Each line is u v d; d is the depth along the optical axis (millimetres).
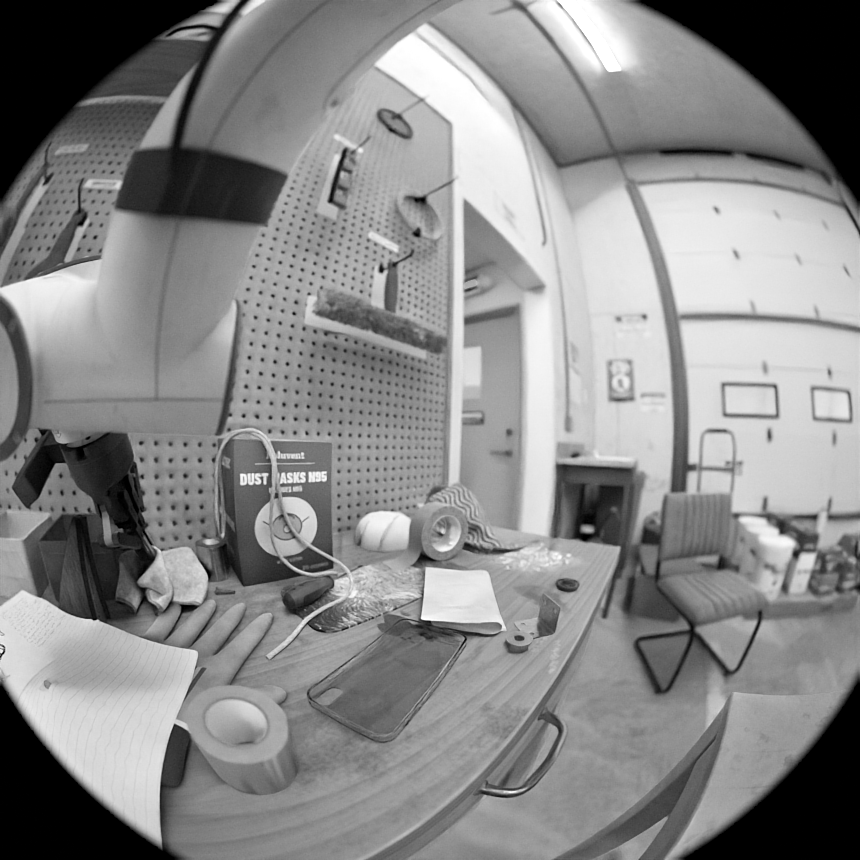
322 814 60
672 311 2115
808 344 1093
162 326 83
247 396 462
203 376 111
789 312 1205
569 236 2450
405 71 659
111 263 55
